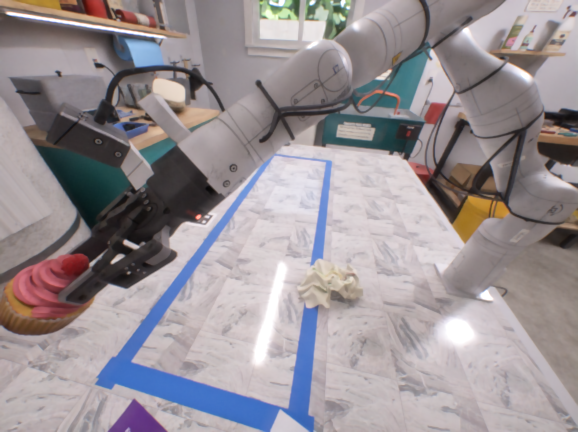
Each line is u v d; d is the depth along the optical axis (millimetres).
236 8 1894
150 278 578
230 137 206
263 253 674
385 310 537
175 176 195
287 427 356
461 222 1601
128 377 400
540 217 423
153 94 187
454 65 368
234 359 433
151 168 200
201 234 730
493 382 424
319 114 209
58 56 1045
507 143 376
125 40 1210
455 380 423
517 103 348
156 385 392
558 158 1548
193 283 572
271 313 515
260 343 460
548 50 1603
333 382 410
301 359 439
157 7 1374
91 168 882
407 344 474
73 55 1103
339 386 406
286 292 564
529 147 405
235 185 229
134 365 415
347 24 1842
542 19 1589
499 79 348
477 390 412
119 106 1390
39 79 763
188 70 186
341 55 211
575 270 1642
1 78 877
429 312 539
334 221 830
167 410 366
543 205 410
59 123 138
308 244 718
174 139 211
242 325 489
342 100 217
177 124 205
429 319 524
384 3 1699
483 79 352
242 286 572
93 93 920
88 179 924
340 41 256
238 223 789
